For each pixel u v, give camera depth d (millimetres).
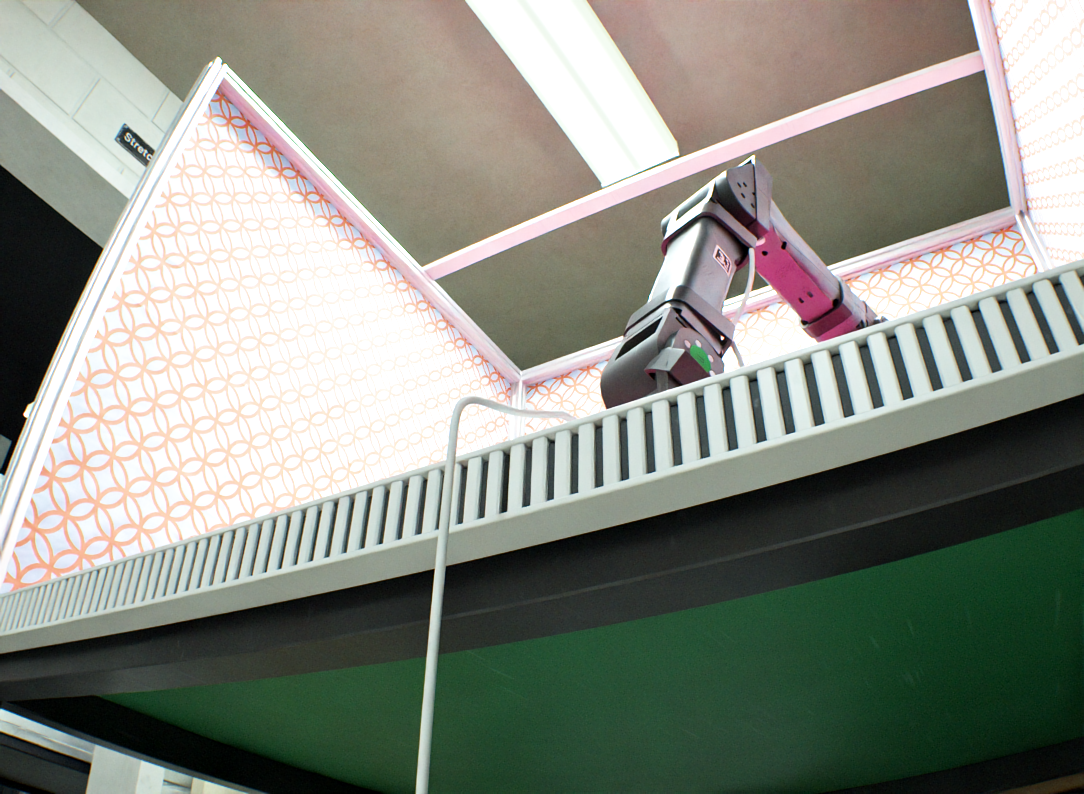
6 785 2668
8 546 796
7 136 1773
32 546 852
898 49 2063
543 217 1668
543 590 398
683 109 2283
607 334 3095
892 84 1362
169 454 1084
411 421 1639
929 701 742
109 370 1026
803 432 323
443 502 348
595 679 651
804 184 2485
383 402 1573
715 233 693
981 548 458
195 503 1102
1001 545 456
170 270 1172
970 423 311
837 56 2103
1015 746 990
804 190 2505
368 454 1488
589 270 2827
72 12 1916
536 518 378
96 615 523
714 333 601
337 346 1494
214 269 1259
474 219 2647
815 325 850
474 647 454
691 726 781
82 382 981
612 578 381
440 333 1833
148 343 1100
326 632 457
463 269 2833
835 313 834
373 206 2602
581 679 651
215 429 1176
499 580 415
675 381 521
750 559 357
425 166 2472
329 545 438
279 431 1298
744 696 695
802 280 826
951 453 325
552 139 2385
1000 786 1023
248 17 2030
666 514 385
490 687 675
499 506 388
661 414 366
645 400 374
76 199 1961
